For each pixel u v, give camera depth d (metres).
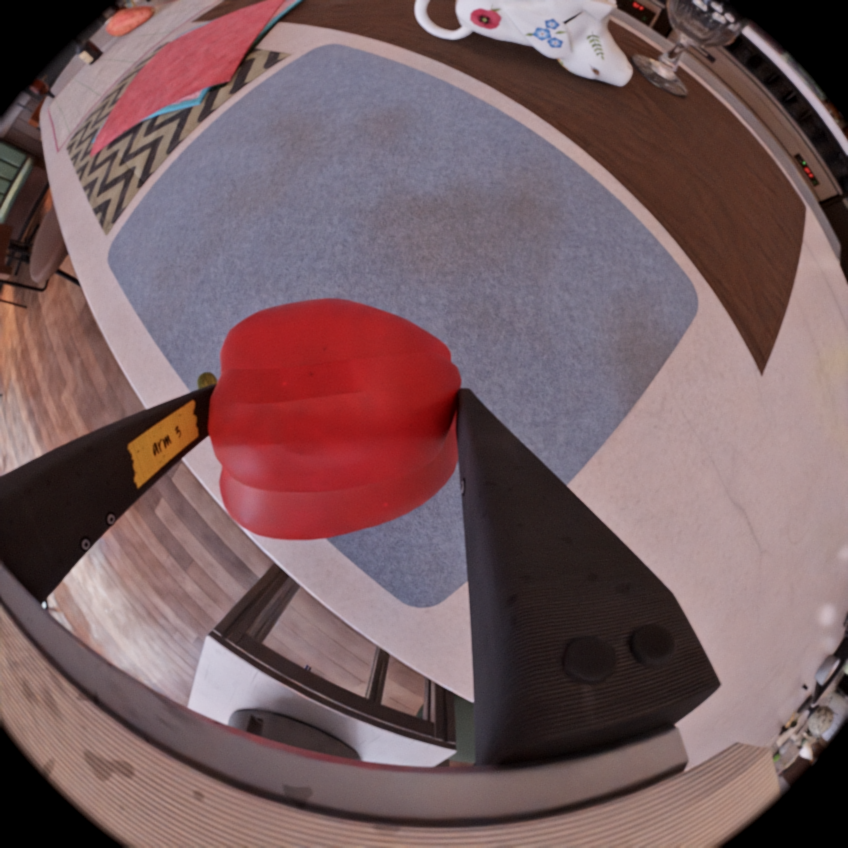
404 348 0.093
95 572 1.408
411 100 0.160
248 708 0.346
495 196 0.165
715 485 0.176
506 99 0.161
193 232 0.171
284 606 0.886
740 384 0.170
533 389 0.172
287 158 0.166
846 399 0.160
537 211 0.164
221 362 0.095
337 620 1.331
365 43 0.157
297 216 0.169
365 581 0.188
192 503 1.317
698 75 0.146
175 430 0.082
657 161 0.158
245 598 0.451
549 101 0.158
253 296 0.173
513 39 0.127
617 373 0.170
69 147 0.167
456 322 0.171
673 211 0.161
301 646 1.353
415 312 0.171
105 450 0.054
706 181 0.156
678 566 0.181
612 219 0.162
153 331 0.177
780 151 0.146
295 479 0.085
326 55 0.156
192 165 0.167
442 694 0.463
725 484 0.175
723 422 0.173
